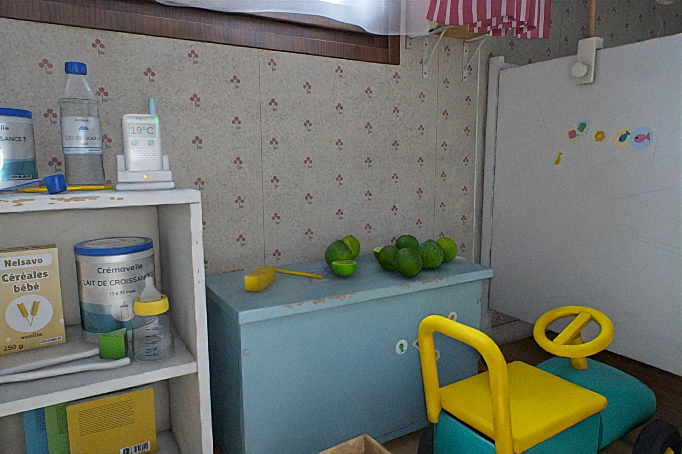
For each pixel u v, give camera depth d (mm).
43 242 865
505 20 1064
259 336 812
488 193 1419
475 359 1104
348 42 1157
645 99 1023
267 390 833
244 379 808
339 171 1186
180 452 948
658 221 1020
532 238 1301
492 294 1441
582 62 1128
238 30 1005
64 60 860
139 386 987
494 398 668
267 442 847
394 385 985
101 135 906
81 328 889
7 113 707
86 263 789
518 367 926
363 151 1215
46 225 864
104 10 875
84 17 861
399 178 1286
